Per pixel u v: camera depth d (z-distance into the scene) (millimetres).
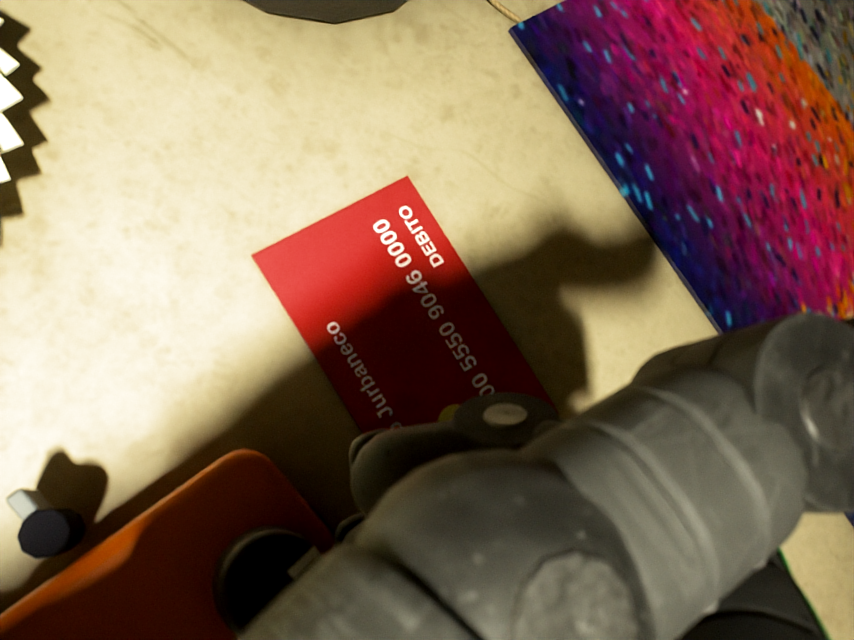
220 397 192
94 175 195
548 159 242
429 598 59
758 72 278
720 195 258
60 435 178
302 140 216
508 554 61
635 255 244
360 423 200
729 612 86
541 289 230
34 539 147
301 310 203
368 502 126
